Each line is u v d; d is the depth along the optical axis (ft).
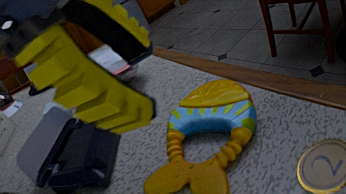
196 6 9.783
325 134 0.211
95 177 0.528
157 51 1.356
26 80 6.719
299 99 0.356
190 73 0.885
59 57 0.291
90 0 0.437
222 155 0.368
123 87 0.333
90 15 0.450
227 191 0.277
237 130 0.392
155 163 0.520
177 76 0.931
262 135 0.364
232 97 0.489
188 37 7.110
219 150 0.423
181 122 0.544
